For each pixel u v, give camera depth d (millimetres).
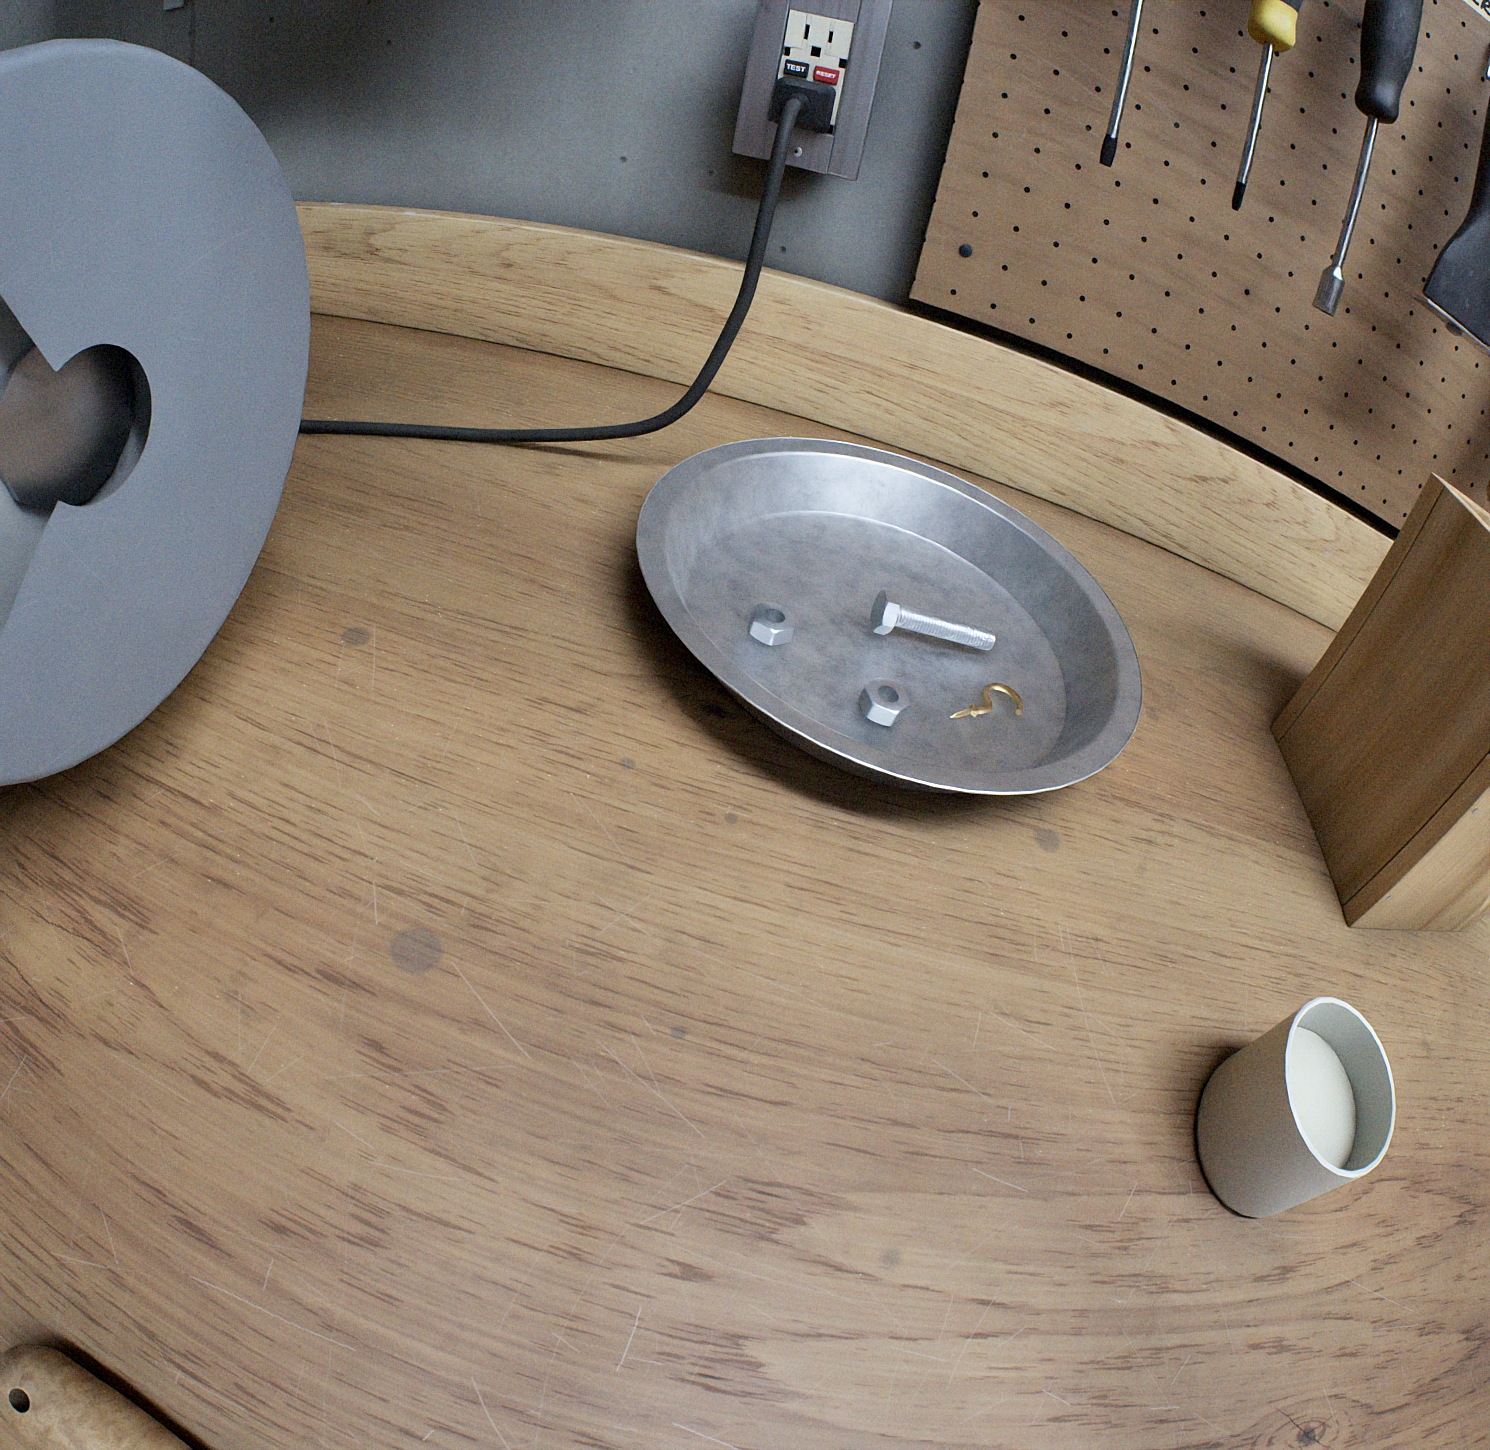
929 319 426
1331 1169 116
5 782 155
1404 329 278
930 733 292
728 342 355
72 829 212
